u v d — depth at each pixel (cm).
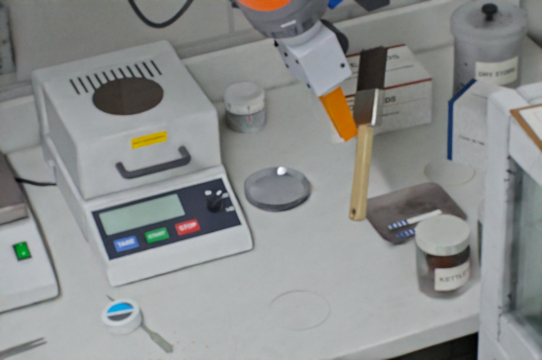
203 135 213.3
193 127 212.0
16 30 228.6
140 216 211.6
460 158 227.8
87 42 234.1
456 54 236.1
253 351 196.2
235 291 206.4
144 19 179.6
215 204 212.5
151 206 212.6
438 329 199.2
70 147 210.7
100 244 208.7
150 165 212.6
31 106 233.9
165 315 202.9
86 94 217.0
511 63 233.8
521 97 172.6
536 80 246.7
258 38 245.1
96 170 209.8
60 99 216.2
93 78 220.5
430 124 237.6
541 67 249.9
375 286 205.8
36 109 226.7
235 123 237.0
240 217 213.3
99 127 209.7
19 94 234.4
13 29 228.4
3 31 222.9
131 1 176.4
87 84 219.2
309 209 220.9
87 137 207.8
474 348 300.3
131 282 209.0
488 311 188.1
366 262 210.2
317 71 183.4
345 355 195.4
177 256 209.4
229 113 236.9
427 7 251.7
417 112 236.2
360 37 249.8
